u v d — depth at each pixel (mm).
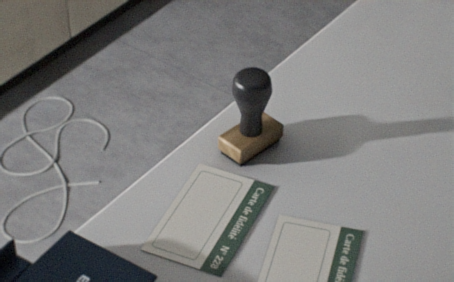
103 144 2086
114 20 2393
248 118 719
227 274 659
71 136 2103
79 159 2054
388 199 709
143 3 2443
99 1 2220
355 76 806
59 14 2134
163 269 662
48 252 650
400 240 682
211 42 2336
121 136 2104
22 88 2211
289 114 772
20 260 645
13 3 2013
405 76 807
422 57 824
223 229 686
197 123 2136
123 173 2027
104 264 644
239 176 723
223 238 680
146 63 2278
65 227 1921
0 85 2176
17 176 2017
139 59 2288
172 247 674
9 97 2189
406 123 767
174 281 654
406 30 850
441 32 849
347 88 795
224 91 2212
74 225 1925
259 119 723
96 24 2347
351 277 657
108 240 679
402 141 752
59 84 2222
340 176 725
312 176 725
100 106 2171
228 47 2323
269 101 783
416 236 685
